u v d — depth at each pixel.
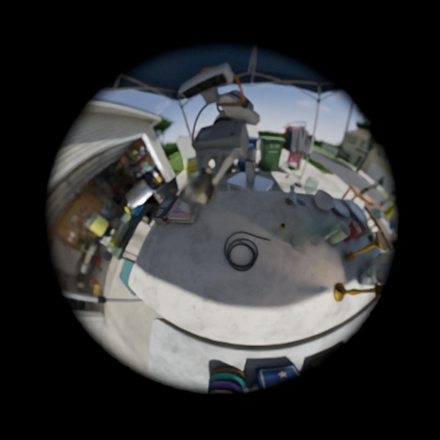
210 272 0.282
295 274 0.207
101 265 1.022
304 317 0.098
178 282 0.266
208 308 0.197
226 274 0.269
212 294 0.229
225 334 0.129
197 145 0.135
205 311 0.190
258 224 0.372
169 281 0.269
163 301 0.212
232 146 0.122
